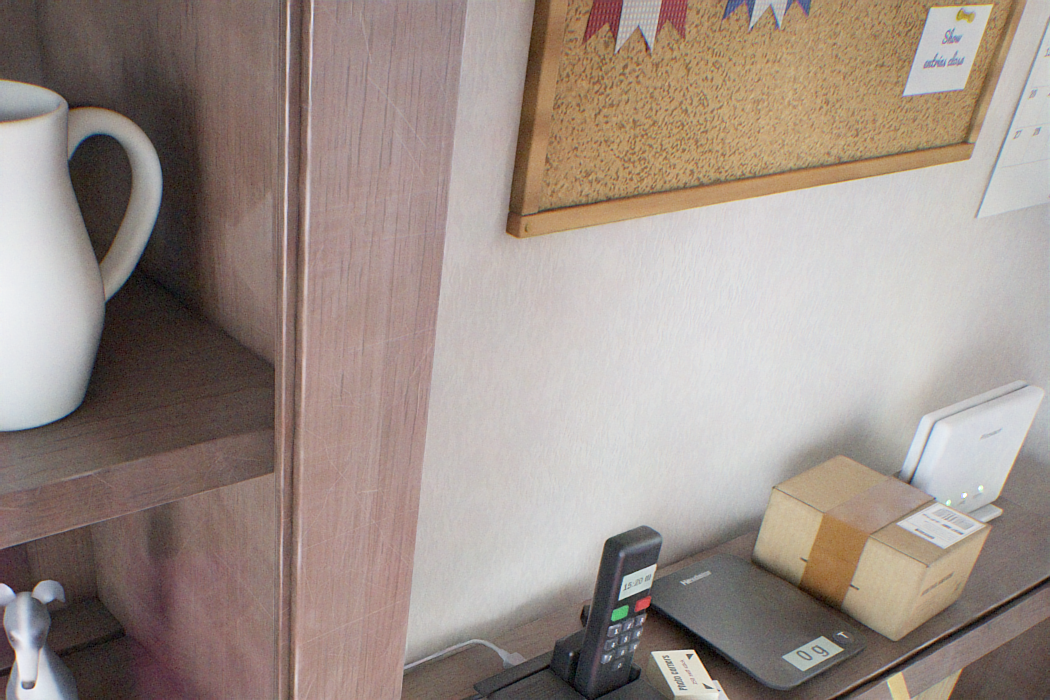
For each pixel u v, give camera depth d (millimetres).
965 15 1001
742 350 1097
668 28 811
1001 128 1168
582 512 1079
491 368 900
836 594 1117
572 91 788
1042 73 1153
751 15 853
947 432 1136
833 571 1110
